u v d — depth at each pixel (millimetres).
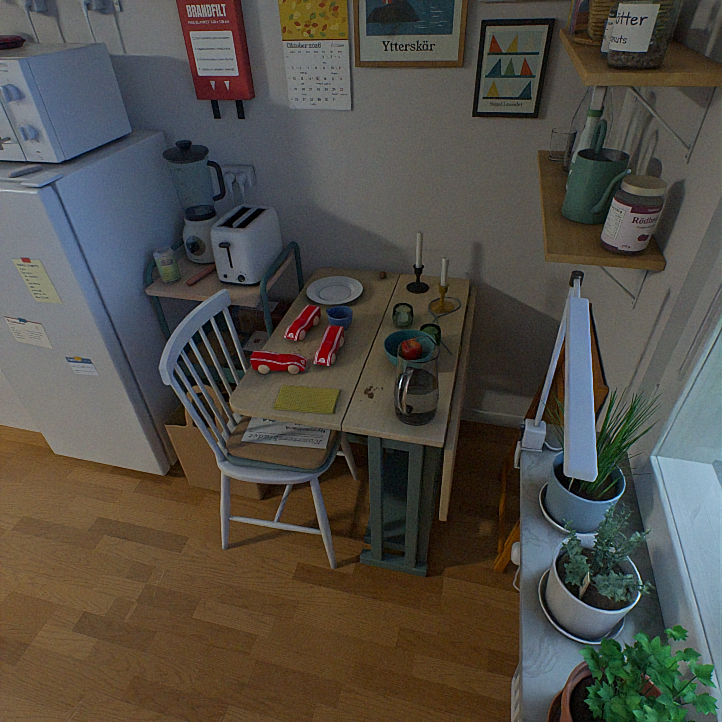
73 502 1988
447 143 1565
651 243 959
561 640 772
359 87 1529
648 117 1133
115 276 1597
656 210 865
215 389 1564
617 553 736
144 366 1800
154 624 1601
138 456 1975
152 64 1643
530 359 1987
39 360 1744
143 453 1952
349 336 1547
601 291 1349
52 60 1348
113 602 1662
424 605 1618
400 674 1462
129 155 1587
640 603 812
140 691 1451
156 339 1848
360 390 1345
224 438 1619
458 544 1785
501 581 1672
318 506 1565
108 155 1509
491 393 2145
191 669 1492
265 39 1512
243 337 2048
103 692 1452
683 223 848
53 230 1358
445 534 1818
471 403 2209
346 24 1429
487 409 2207
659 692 610
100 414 1858
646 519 880
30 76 1292
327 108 1582
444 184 1646
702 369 774
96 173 1465
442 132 1549
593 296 1434
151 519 1913
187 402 1371
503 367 2044
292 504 1944
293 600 1646
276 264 1670
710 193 760
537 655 756
